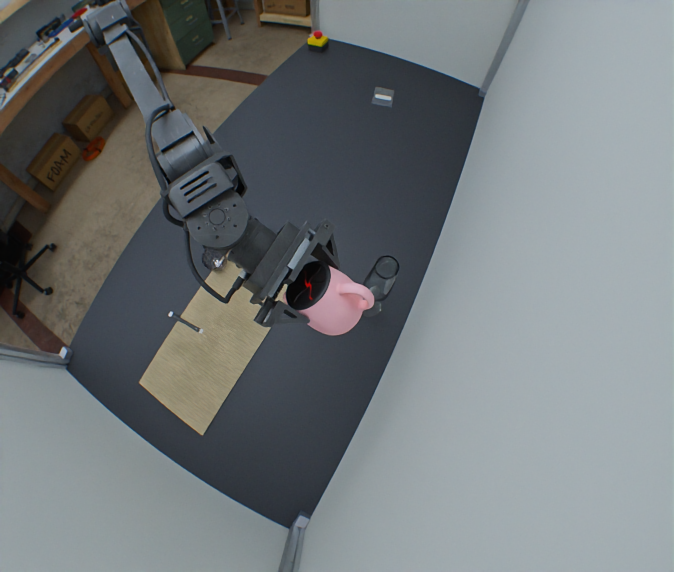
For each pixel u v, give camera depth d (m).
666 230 0.085
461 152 0.930
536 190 0.259
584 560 0.056
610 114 0.148
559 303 0.159
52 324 1.445
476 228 0.448
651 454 0.057
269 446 0.644
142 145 1.882
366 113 0.978
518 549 0.088
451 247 0.587
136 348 0.710
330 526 0.396
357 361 0.713
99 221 1.675
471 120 0.987
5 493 0.200
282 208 0.845
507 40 0.799
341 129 0.949
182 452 0.630
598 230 0.141
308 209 0.845
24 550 0.152
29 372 0.513
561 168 0.215
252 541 0.466
